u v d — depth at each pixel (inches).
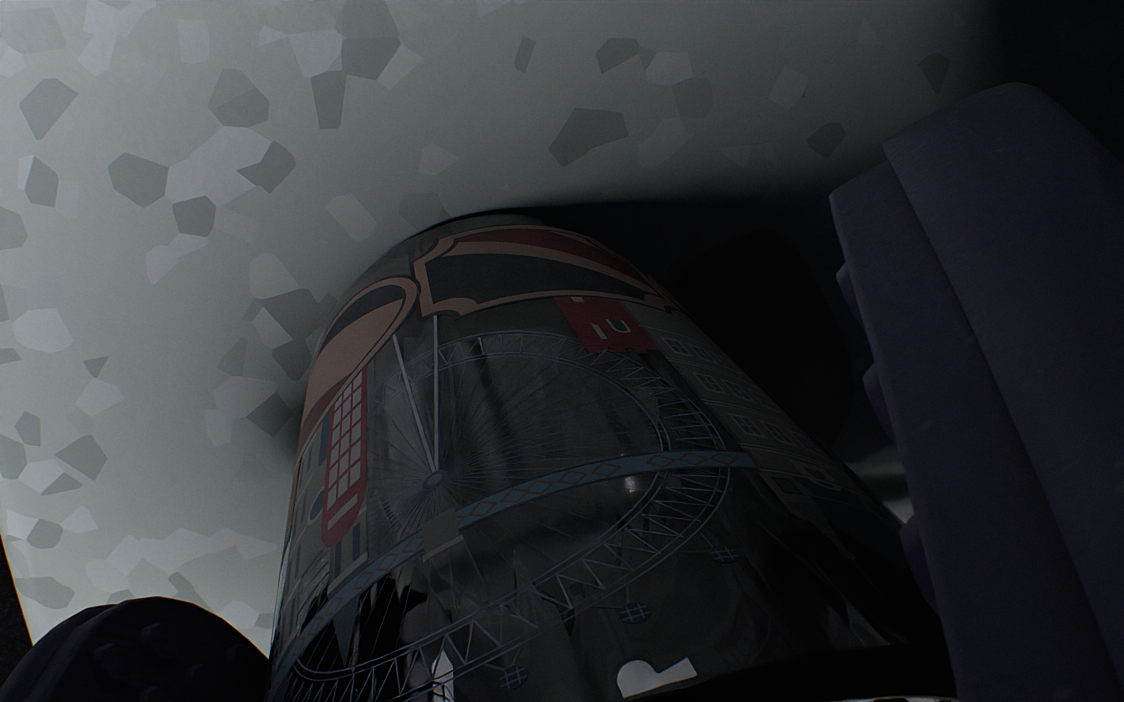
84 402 3.64
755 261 3.99
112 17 2.98
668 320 2.94
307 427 3.11
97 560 4.00
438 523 2.11
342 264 3.61
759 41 3.53
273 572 4.24
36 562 3.94
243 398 3.79
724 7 3.44
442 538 2.06
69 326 3.47
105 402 3.66
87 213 3.29
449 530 2.07
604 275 3.15
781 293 4.10
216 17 3.07
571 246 3.36
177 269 3.47
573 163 3.61
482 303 2.92
